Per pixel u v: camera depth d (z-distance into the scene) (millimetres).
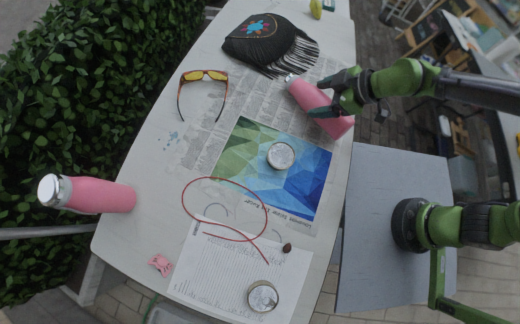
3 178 260
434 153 1210
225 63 538
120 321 809
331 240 368
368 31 1736
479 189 1079
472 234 211
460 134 941
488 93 118
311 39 578
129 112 631
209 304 320
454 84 151
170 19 650
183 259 354
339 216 386
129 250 356
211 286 335
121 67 539
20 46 352
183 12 702
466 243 225
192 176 419
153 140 450
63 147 412
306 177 418
